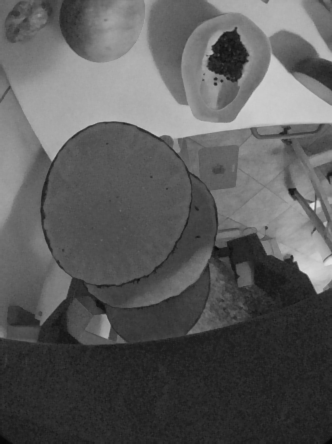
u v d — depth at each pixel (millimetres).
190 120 390
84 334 297
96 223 69
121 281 74
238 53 228
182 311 94
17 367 58
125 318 101
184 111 375
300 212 1981
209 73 286
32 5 157
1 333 268
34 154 475
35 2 155
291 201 1848
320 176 1608
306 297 63
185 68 253
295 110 361
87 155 65
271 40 254
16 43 218
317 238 2178
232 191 1729
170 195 72
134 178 69
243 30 187
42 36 225
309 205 1435
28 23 181
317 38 226
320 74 216
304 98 337
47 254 482
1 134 350
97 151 65
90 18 153
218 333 59
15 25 175
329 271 3490
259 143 1380
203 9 221
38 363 60
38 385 52
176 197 72
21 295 358
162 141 68
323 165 1512
